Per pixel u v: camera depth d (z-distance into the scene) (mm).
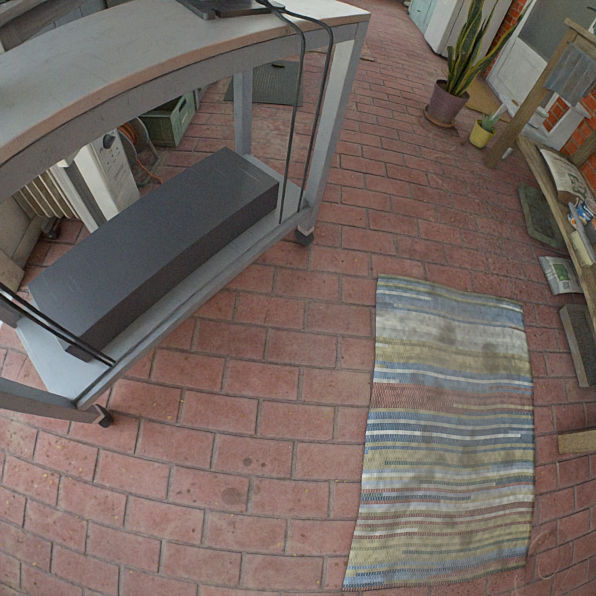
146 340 653
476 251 1151
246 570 605
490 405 859
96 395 595
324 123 636
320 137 673
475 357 932
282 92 1523
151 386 799
